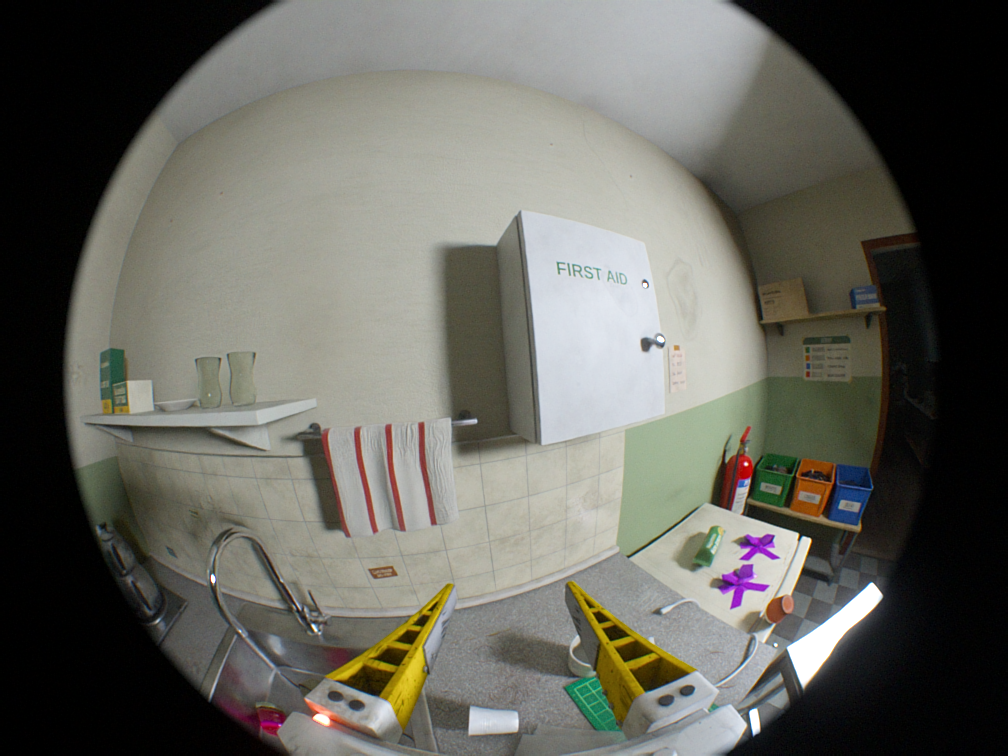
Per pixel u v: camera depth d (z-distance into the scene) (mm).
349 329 410
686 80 308
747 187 813
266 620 210
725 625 194
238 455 309
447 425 402
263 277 338
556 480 537
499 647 317
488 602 462
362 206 405
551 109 570
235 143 217
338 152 368
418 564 432
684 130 611
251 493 314
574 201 575
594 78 462
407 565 424
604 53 318
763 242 1009
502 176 507
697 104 412
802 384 889
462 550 465
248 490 312
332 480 331
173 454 217
